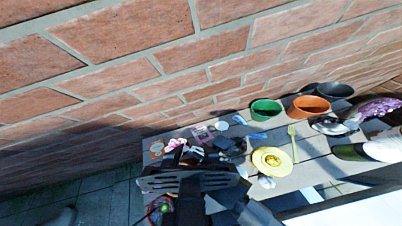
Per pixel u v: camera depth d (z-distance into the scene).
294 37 0.263
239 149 0.393
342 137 0.401
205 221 0.115
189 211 0.111
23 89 0.210
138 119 0.412
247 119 0.530
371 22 0.282
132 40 0.182
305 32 0.257
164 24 0.174
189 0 0.158
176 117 0.480
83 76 0.215
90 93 0.255
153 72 0.248
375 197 0.290
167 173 0.146
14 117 0.259
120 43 0.182
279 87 0.475
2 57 0.160
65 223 0.993
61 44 0.165
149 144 0.549
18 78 0.189
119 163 1.037
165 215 0.110
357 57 0.418
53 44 0.162
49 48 0.164
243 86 0.398
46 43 0.159
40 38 0.152
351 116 0.398
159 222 0.112
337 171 0.360
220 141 0.318
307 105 0.469
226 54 0.255
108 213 1.024
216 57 0.255
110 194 1.117
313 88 0.590
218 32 0.208
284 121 0.490
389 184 0.325
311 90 0.556
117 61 0.208
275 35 0.243
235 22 0.200
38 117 0.281
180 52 0.222
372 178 0.379
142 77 0.252
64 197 1.187
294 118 0.479
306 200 0.663
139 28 0.170
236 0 0.170
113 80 0.240
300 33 0.255
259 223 0.151
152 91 0.301
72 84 0.224
